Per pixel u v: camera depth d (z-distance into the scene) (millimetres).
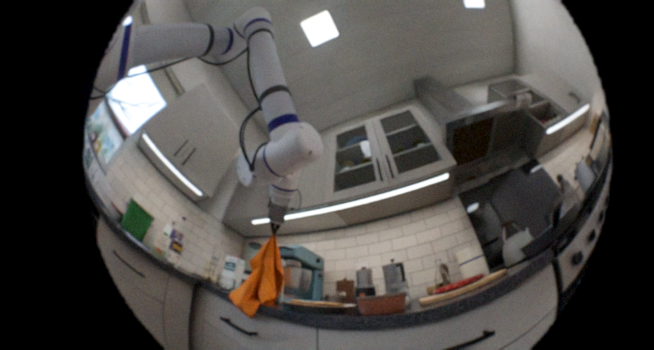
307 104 1994
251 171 364
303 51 1549
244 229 1224
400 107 1927
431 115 1593
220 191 1277
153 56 159
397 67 1693
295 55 1571
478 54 1455
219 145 1090
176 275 329
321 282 780
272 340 242
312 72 1723
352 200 884
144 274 181
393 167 884
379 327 219
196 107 907
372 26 1384
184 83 1016
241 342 230
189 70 1066
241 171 392
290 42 1462
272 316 288
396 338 199
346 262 913
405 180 794
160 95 772
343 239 1041
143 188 546
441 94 1361
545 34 550
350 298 639
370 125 1261
